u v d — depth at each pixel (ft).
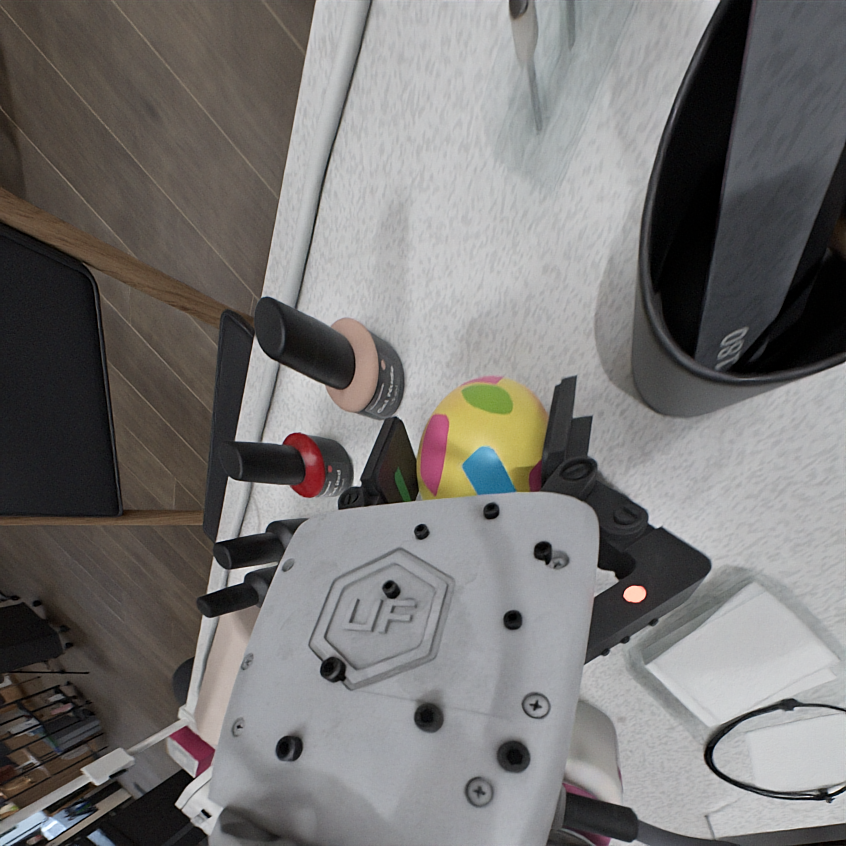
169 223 2.742
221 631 0.962
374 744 0.212
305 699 0.245
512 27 0.276
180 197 2.610
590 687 0.693
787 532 0.448
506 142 0.384
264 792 0.232
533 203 0.398
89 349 1.350
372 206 0.461
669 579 0.261
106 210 2.910
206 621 1.234
